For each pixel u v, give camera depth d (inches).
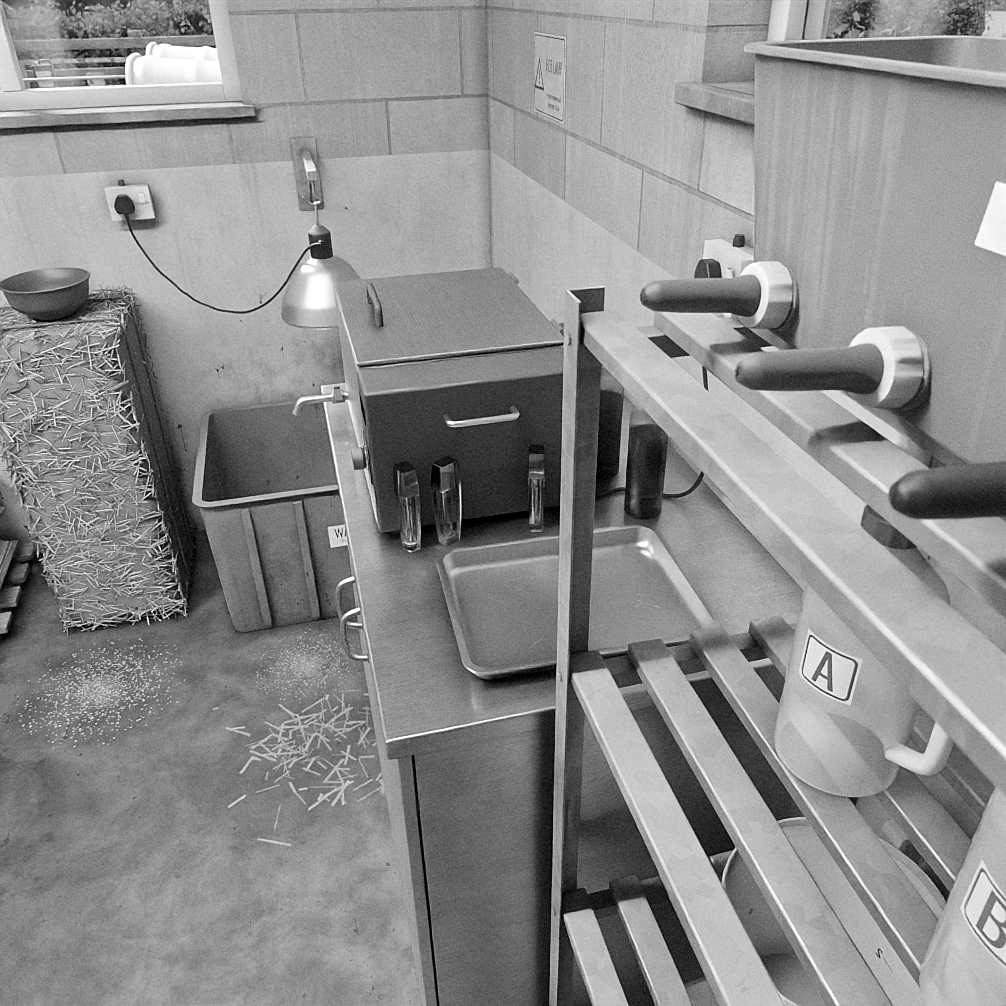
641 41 57.67
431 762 39.99
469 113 99.87
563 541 32.69
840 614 15.69
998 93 16.08
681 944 54.07
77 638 99.07
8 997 63.98
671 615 45.65
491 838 43.94
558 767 39.10
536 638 44.20
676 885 26.94
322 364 110.68
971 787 30.04
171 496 102.73
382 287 62.08
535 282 91.15
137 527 94.78
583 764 42.83
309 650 96.79
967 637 14.30
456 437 49.74
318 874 72.47
